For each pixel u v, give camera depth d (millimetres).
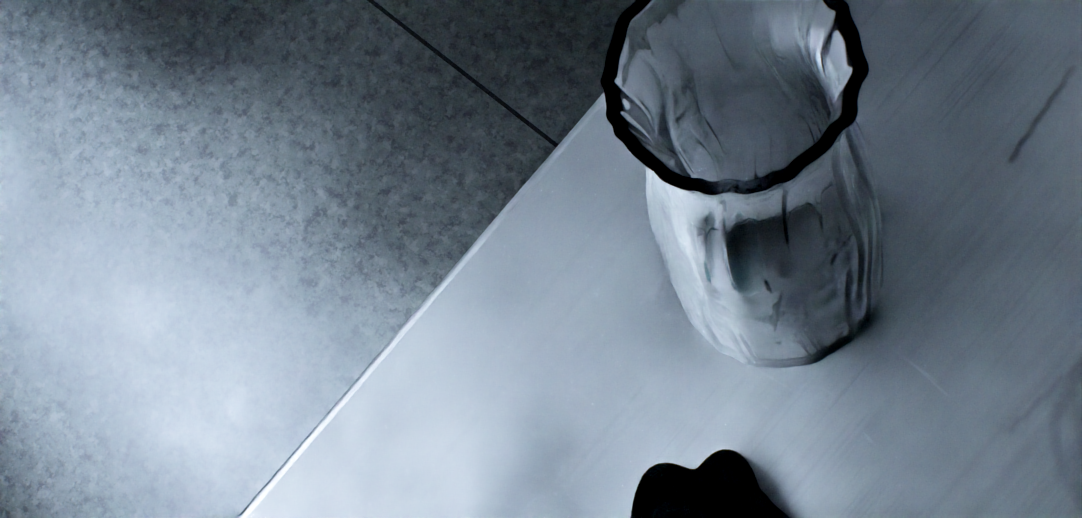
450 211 1537
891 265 525
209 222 1604
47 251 1643
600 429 534
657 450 527
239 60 1654
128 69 1687
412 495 544
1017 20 540
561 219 561
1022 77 533
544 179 568
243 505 1499
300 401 1517
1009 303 511
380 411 557
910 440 506
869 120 542
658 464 512
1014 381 503
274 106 1626
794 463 513
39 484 1563
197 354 1561
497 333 554
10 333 1625
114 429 1560
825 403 517
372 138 1584
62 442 1570
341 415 560
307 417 1510
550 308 552
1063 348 503
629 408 534
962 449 501
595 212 559
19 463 1576
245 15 1669
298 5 1656
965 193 526
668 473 508
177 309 1583
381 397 559
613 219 556
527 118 1545
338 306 1537
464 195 1538
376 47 1615
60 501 1551
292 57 1638
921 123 537
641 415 532
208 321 1569
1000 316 511
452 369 555
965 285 517
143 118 1663
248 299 1565
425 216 1542
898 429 508
